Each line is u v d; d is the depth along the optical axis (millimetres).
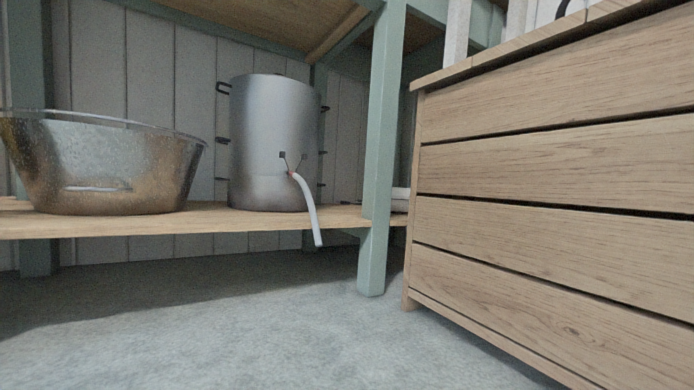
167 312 536
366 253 671
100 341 433
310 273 818
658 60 276
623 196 298
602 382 311
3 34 652
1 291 579
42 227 360
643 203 284
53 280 652
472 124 461
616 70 304
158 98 818
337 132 1151
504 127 413
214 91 894
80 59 722
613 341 303
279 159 671
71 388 337
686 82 260
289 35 838
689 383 257
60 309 522
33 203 458
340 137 1156
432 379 394
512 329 400
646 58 283
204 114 885
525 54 420
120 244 809
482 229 443
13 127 403
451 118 499
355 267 906
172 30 818
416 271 574
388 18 609
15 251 699
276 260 928
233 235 973
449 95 504
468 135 468
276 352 433
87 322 484
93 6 724
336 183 1170
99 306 542
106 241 791
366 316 572
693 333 255
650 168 280
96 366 378
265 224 515
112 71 758
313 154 747
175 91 841
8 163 679
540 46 386
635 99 290
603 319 311
